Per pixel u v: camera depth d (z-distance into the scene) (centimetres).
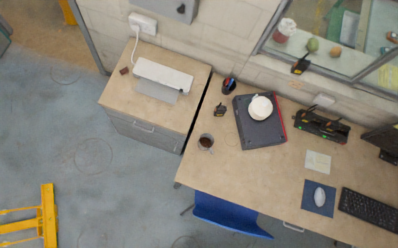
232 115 167.1
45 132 222.8
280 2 111.6
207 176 154.4
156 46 170.3
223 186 153.8
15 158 214.2
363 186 163.8
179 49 167.2
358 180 164.5
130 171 221.7
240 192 154.0
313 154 165.7
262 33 131.2
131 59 164.6
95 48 203.3
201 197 178.7
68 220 205.9
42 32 248.5
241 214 178.0
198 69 169.1
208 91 169.9
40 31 248.6
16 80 232.5
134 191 217.6
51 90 233.6
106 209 211.2
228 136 162.8
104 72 237.4
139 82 157.9
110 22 164.7
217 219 155.6
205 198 179.0
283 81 162.2
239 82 174.4
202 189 152.0
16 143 217.6
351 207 157.0
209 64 171.7
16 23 248.1
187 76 158.2
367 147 171.7
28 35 246.0
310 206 156.1
